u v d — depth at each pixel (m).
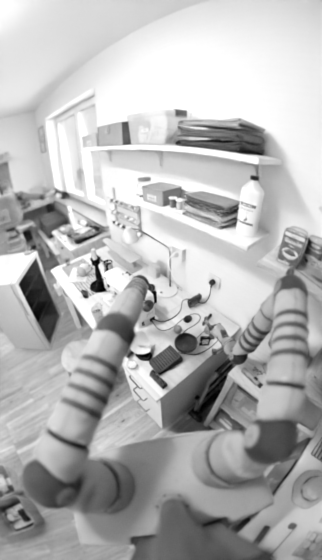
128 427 1.419
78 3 0.284
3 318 1.632
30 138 2.671
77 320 2.110
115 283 1.240
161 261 1.599
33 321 1.670
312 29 0.211
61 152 2.584
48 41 0.566
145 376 1.007
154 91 0.884
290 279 0.534
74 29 0.517
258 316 0.676
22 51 0.566
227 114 0.707
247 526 0.406
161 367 1.014
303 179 0.630
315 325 0.841
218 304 1.325
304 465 0.559
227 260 1.119
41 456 0.279
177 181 1.125
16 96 1.403
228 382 0.921
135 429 1.408
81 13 0.375
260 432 0.335
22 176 2.952
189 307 1.339
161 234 1.455
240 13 0.319
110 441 1.322
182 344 1.139
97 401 0.386
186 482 0.413
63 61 0.937
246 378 0.852
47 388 1.631
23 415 1.396
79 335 2.115
